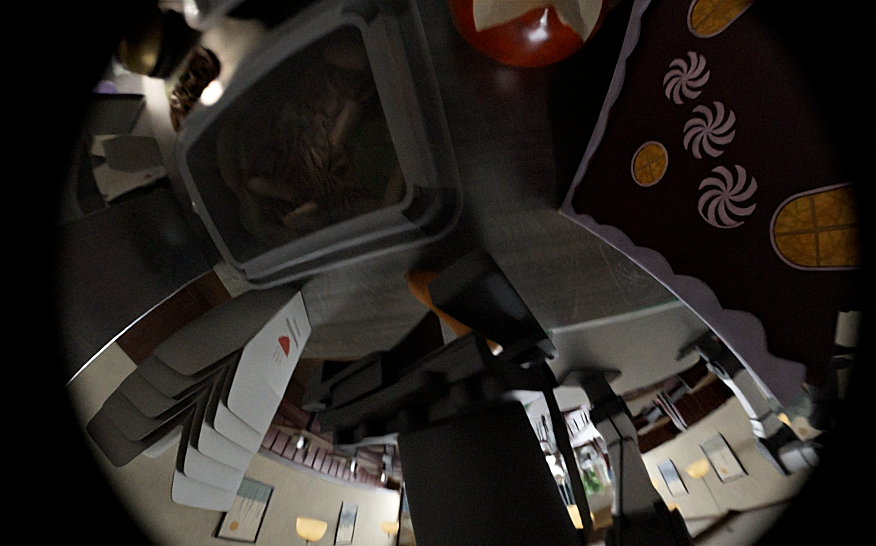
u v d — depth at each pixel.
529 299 0.215
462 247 0.181
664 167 0.065
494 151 0.138
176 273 0.134
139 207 0.084
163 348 0.070
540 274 0.198
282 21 0.070
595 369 0.391
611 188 0.103
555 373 0.387
